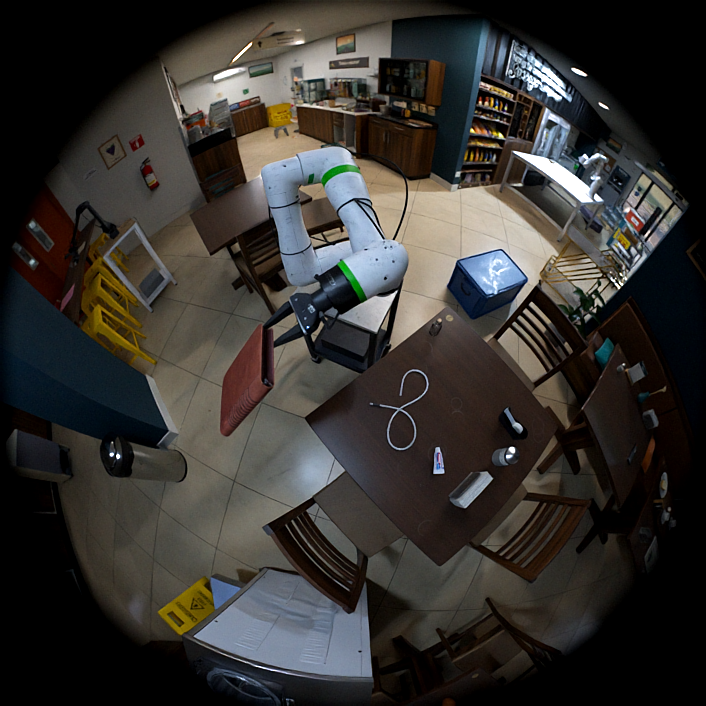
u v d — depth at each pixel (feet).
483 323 6.382
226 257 7.574
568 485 4.382
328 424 2.946
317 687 0.703
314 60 7.905
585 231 9.424
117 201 5.959
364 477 2.686
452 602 3.403
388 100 7.744
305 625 1.840
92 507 3.646
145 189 6.733
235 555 3.969
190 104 10.006
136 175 5.758
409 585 3.747
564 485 4.404
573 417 5.170
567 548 3.519
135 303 6.727
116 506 3.938
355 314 3.605
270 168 1.883
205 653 0.758
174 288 7.133
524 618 2.670
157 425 4.404
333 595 1.706
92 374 2.792
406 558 4.072
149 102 3.187
